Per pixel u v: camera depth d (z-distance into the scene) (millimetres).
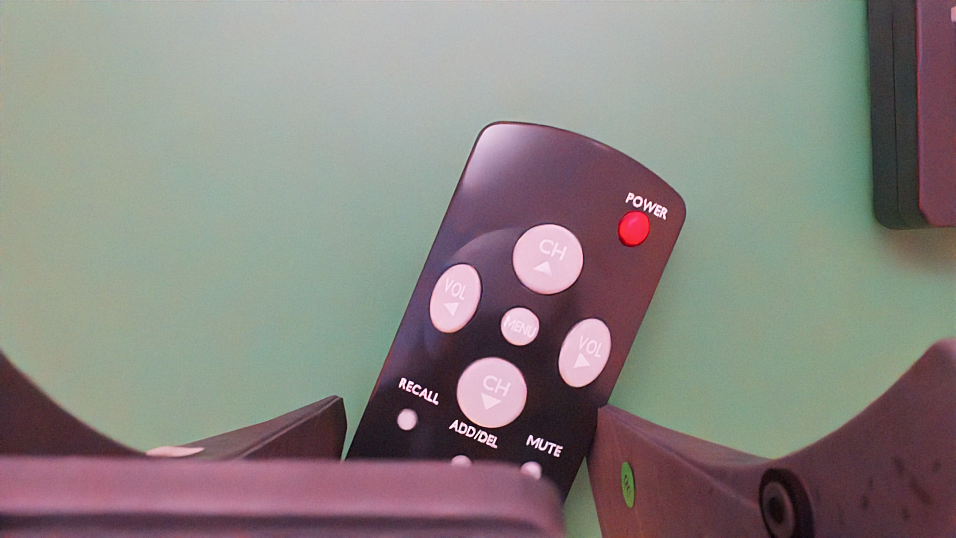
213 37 163
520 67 160
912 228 145
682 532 91
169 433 166
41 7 165
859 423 54
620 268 138
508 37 160
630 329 139
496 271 137
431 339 139
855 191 157
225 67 163
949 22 133
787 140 157
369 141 162
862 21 156
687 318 160
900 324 157
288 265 164
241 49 163
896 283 157
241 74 163
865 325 158
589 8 159
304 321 164
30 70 165
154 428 166
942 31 134
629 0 158
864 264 157
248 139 163
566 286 135
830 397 159
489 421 136
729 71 158
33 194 166
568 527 162
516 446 139
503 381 135
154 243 165
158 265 165
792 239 158
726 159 158
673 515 94
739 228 159
